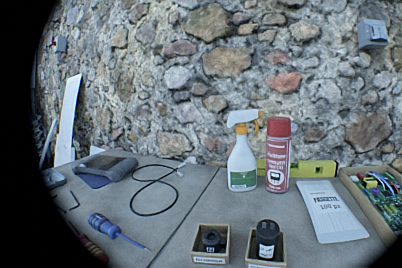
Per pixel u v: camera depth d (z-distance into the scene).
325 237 0.173
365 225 0.182
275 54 0.428
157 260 0.149
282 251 0.161
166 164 0.483
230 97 0.477
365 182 0.274
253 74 0.453
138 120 0.577
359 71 0.379
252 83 0.462
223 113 0.488
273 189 0.324
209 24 0.464
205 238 0.175
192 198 0.309
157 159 0.521
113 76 0.607
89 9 0.657
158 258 0.153
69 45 0.737
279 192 0.320
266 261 0.139
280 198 0.303
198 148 0.517
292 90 0.424
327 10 0.381
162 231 0.205
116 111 0.611
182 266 0.145
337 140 0.404
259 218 0.247
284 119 0.313
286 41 0.427
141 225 0.210
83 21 0.675
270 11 0.433
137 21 0.558
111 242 0.157
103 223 0.173
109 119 0.624
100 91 0.641
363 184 0.279
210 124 0.497
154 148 0.576
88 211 0.206
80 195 0.245
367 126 0.366
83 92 0.687
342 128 0.403
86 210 0.207
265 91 0.446
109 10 0.600
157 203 0.279
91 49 0.659
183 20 0.505
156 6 0.526
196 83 0.496
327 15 0.388
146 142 0.583
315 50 0.408
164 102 0.535
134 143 0.603
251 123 0.466
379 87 0.362
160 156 0.563
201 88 0.487
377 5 0.338
